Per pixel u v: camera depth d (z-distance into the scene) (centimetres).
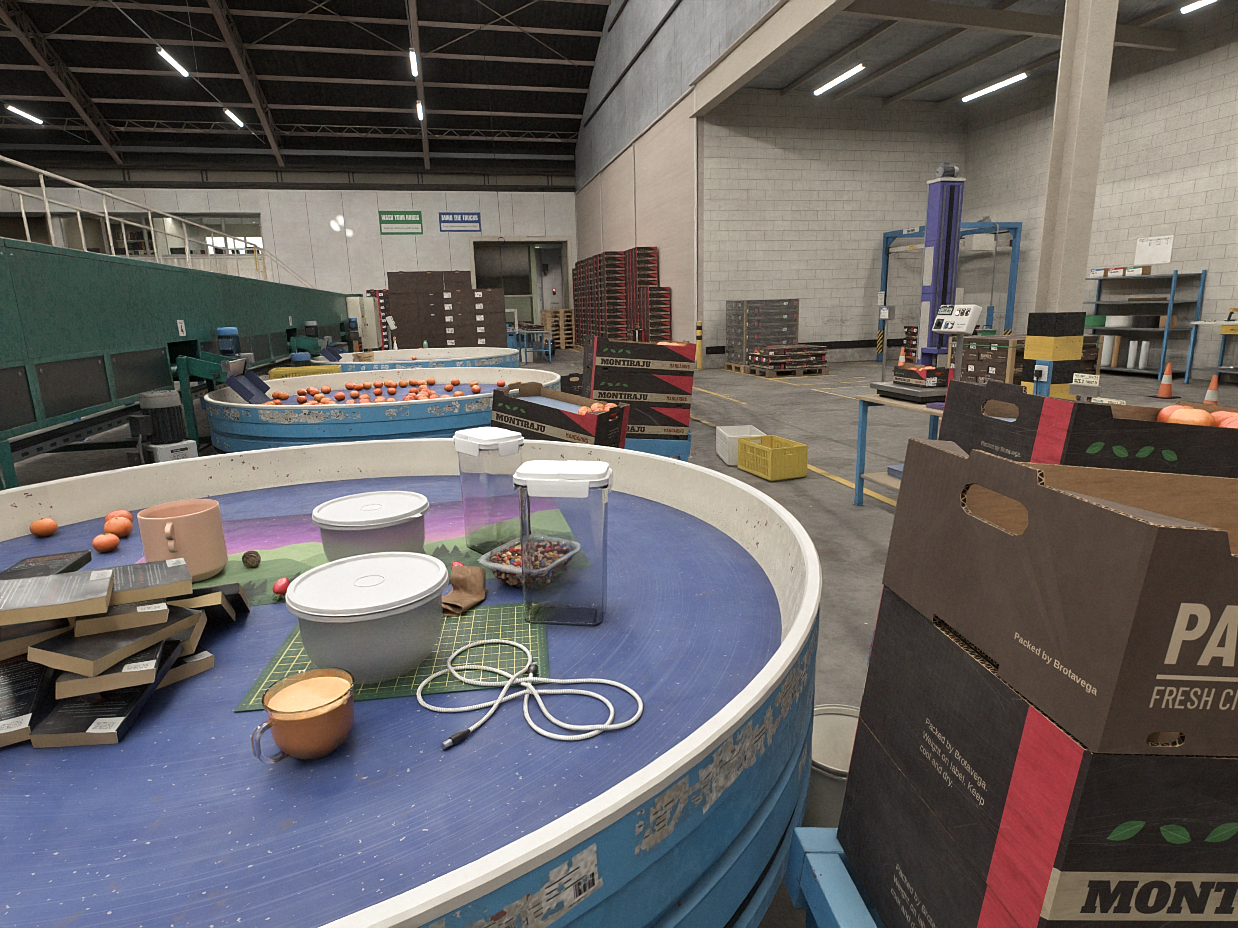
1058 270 590.4
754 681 81.2
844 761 191.2
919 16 966.3
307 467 233.7
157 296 375.9
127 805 81.0
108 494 202.2
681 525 177.8
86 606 96.5
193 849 74.0
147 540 143.4
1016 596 54.5
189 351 431.4
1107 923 49.7
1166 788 47.6
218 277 480.4
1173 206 1096.1
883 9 952.6
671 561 153.1
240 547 170.0
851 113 1438.5
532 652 113.8
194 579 146.9
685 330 1536.1
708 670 107.2
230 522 190.9
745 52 1135.5
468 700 100.8
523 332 1717.1
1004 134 1408.7
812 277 1494.4
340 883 69.1
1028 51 1190.9
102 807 80.8
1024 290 1390.0
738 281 1458.2
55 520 191.3
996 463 57.9
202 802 81.1
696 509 185.5
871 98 1441.6
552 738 91.4
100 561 163.1
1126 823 47.9
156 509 151.5
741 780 77.5
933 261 882.8
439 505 201.9
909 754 67.8
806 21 947.7
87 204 2273.4
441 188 2511.9
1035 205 1348.9
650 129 1670.5
